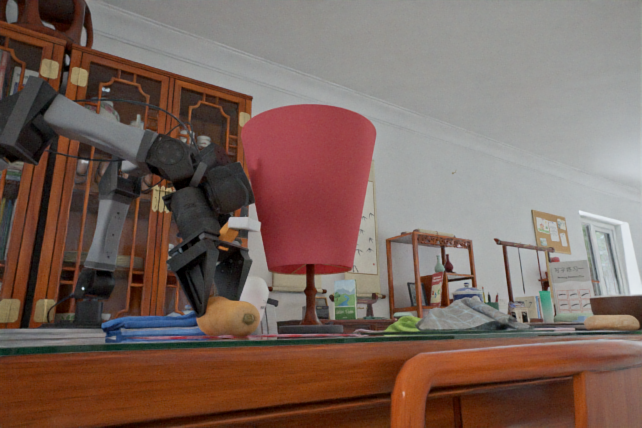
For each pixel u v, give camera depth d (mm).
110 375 283
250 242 2641
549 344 426
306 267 1179
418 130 3715
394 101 3423
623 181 5387
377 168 3371
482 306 852
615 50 2841
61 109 684
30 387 259
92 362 279
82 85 1931
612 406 447
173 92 2170
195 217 664
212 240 643
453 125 3836
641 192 5805
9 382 255
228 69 2815
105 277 1148
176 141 696
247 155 1202
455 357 387
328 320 2324
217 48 2714
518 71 3045
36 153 721
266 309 2055
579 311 1708
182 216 669
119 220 1177
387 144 3495
